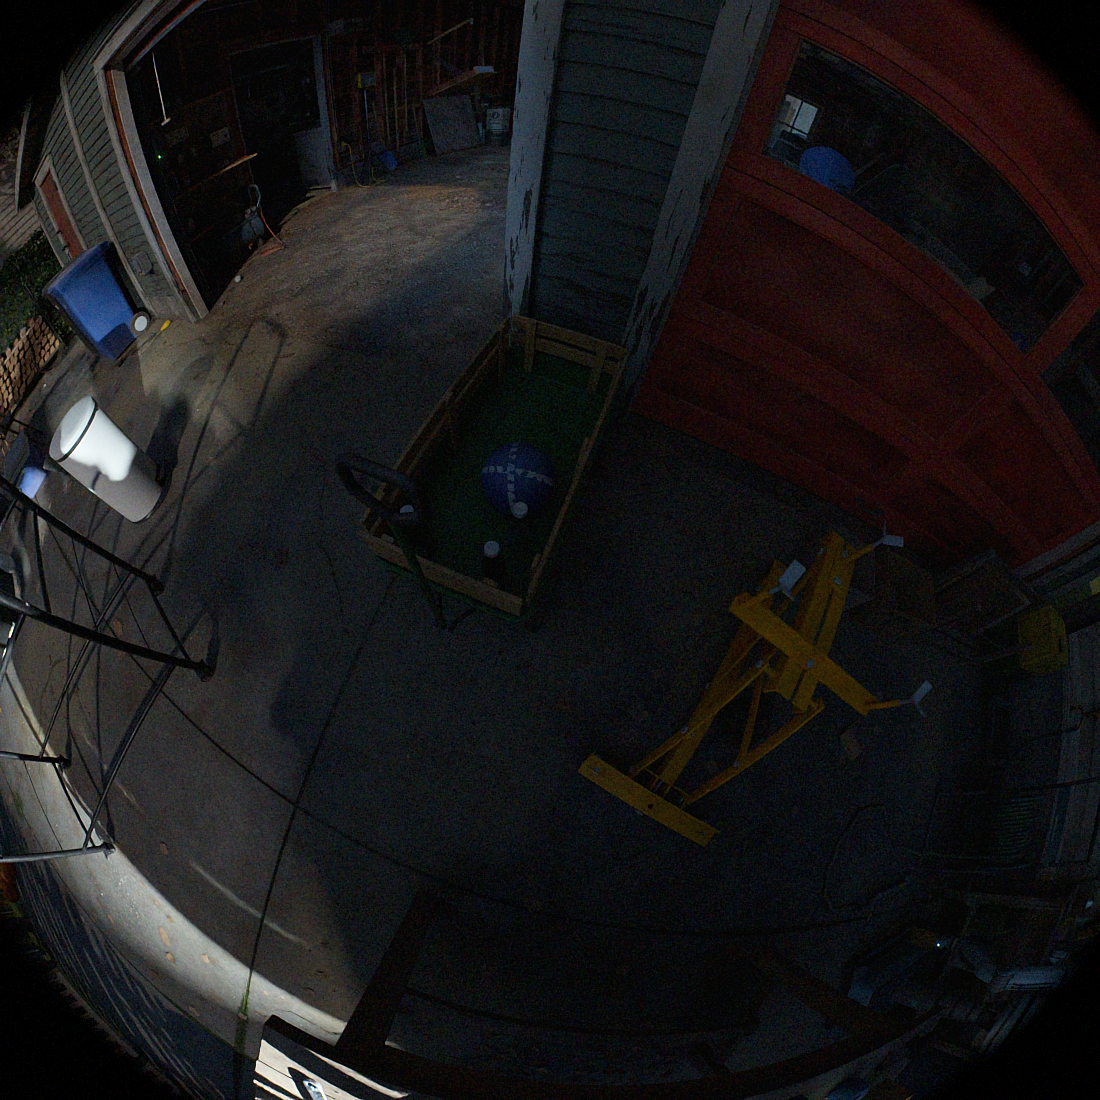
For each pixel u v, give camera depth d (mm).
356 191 2782
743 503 1503
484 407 1259
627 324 1104
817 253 758
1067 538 792
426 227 2308
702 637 1248
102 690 790
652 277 932
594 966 718
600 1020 590
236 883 649
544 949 743
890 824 930
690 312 1111
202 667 899
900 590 1393
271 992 427
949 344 719
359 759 959
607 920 808
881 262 662
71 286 799
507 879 854
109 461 848
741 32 258
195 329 1691
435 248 2147
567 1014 604
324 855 794
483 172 3120
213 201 1574
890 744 1106
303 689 1018
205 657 985
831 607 825
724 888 865
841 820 968
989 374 683
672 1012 602
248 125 2239
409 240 2196
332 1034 385
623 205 787
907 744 1104
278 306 1790
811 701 739
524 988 657
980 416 808
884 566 1209
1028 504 888
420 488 422
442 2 1460
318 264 2023
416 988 604
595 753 1045
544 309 1184
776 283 903
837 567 868
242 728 917
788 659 761
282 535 1220
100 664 831
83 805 502
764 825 971
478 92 3407
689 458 1562
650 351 1228
